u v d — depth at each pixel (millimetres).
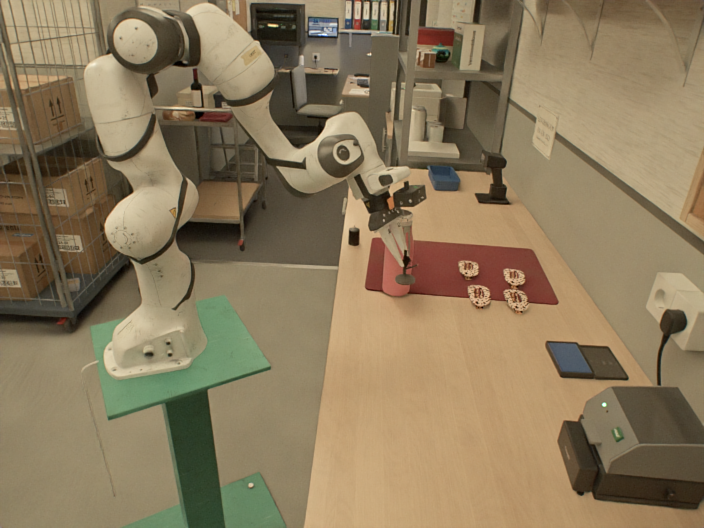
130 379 1069
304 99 5792
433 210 1866
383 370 1053
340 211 4217
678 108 998
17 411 2104
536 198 1818
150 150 941
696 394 903
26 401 2158
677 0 1012
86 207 2774
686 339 871
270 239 3690
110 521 1681
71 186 2445
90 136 2938
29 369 2341
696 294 894
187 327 1106
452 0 3966
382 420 927
